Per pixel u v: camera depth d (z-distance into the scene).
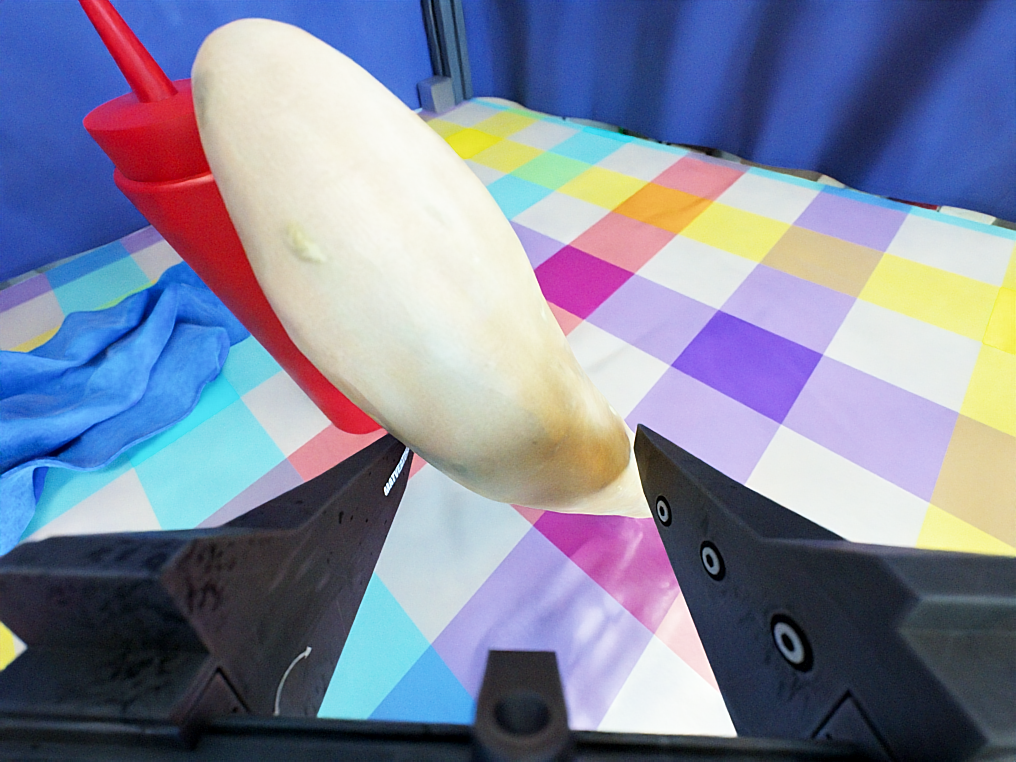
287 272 0.067
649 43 0.422
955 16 0.278
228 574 0.058
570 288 0.318
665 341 0.275
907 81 0.313
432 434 0.085
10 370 0.272
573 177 0.433
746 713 0.075
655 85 0.440
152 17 0.371
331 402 0.215
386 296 0.066
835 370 0.249
